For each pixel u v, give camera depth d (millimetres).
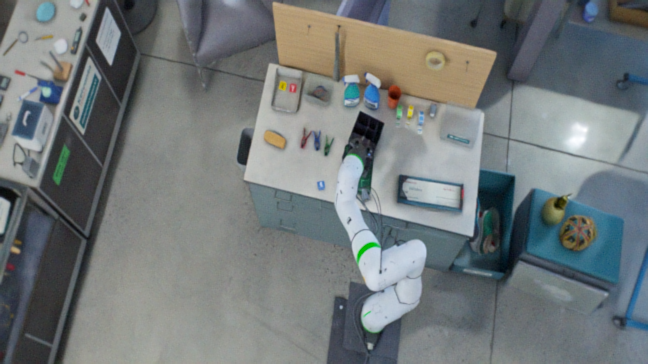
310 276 3999
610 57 4483
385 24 4387
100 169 4036
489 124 4320
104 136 4021
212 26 4032
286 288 3976
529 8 4238
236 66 4483
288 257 4039
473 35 4546
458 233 3186
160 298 3963
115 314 3933
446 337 3869
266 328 3898
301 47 3292
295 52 3348
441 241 3436
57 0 3600
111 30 3876
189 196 4177
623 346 3834
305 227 3814
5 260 3057
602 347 3834
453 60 3056
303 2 4648
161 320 3919
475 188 3259
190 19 3801
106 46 3842
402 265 2516
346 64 3327
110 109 4049
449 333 3876
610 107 4355
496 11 4610
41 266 3461
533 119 4330
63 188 3566
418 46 3030
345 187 2793
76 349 3865
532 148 4261
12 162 3278
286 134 3366
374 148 3261
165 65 4493
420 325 3894
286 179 3285
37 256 3476
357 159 2844
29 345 3421
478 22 4581
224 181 4208
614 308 3910
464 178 3277
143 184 4207
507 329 3879
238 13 4045
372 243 2601
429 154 3321
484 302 3934
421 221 3206
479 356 3830
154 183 4208
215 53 4070
